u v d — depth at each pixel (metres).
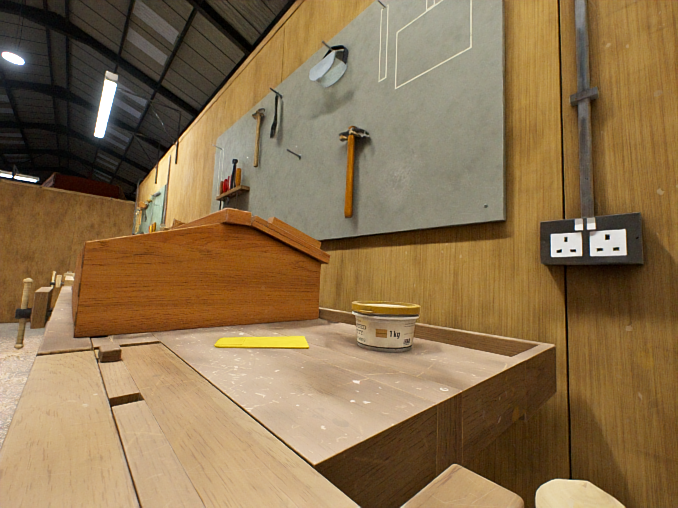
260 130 1.668
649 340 0.506
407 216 0.875
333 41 1.231
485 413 0.336
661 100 0.522
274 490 0.149
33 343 3.695
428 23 0.883
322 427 0.214
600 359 0.549
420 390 0.296
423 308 0.829
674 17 0.519
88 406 0.231
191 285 0.571
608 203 0.561
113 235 5.911
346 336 0.560
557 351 0.598
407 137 0.902
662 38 0.528
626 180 0.545
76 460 0.166
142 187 4.718
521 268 0.659
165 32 11.159
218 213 0.641
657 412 0.492
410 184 0.878
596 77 0.592
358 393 0.281
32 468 0.158
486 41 0.747
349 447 0.191
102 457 0.170
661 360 0.494
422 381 0.323
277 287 0.699
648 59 0.539
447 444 0.275
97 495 0.141
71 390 0.260
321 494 0.148
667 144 0.511
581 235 0.552
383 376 0.335
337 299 1.095
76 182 14.511
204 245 0.590
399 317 0.447
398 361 0.400
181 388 0.275
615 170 0.558
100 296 0.477
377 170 0.981
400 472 0.226
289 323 0.688
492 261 0.705
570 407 0.575
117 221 5.963
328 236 1.137
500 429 0.364
